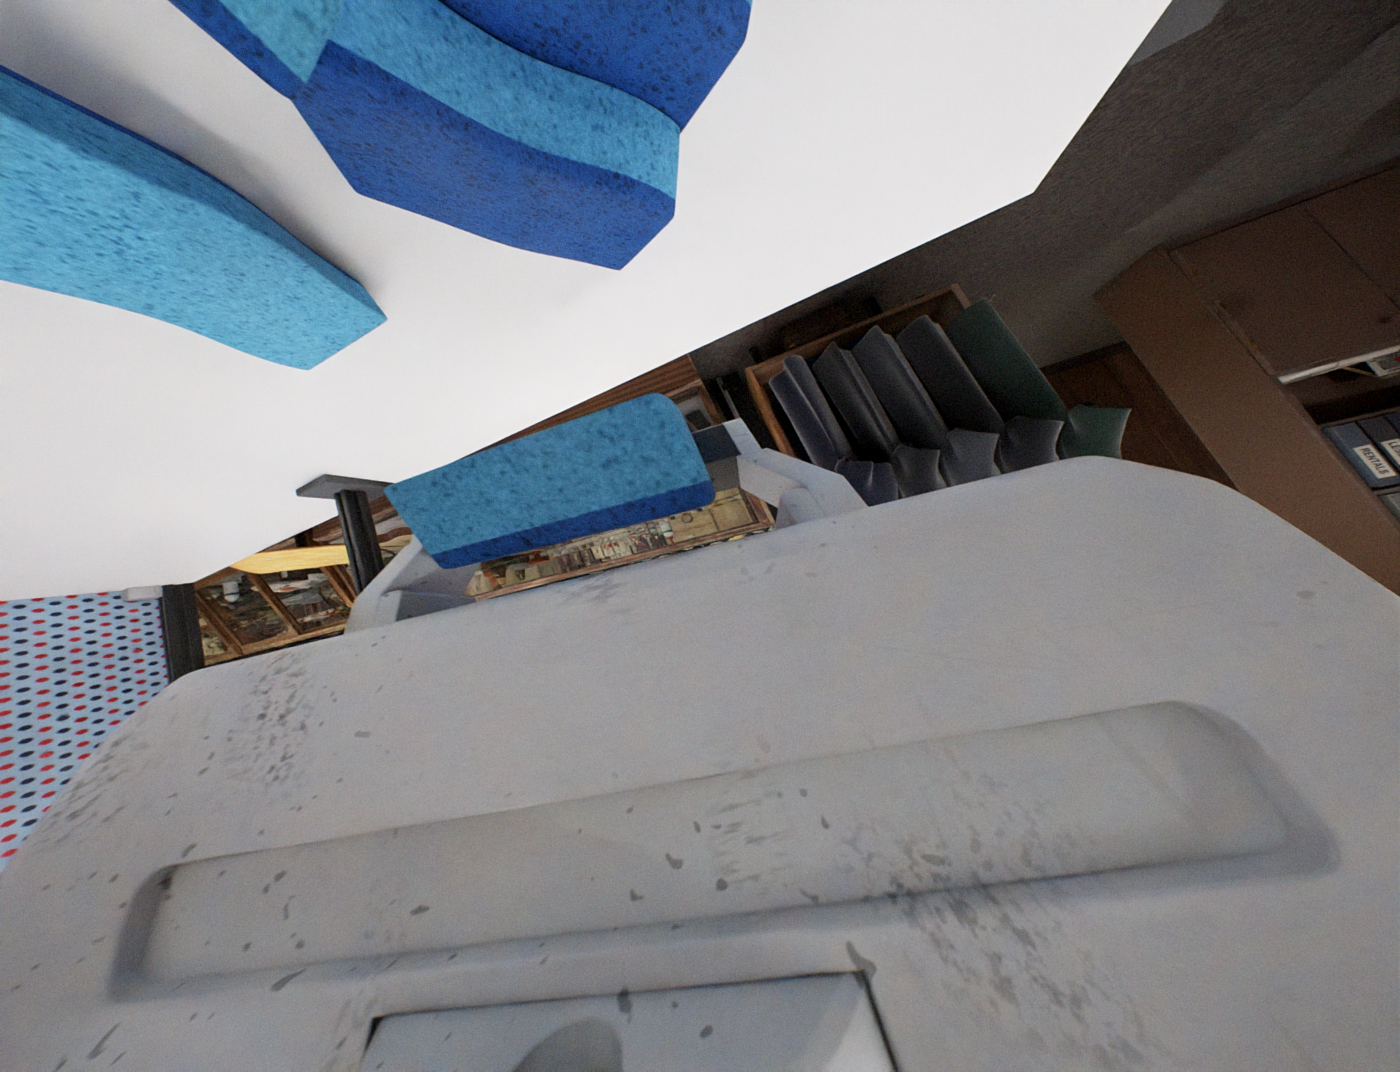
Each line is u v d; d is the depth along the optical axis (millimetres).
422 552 78
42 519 272
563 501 55
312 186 115
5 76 72
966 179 170
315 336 145
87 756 436
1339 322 1039
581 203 102
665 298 200
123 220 90
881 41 113
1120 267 1286
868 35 111
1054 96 142
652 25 70
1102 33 125
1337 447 1043
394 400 232
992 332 678
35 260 91
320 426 241
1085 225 1012
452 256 148
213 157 103
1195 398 1284
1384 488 1022
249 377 185
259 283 117
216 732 53
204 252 103
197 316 120
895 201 173
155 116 93
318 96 71
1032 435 600
